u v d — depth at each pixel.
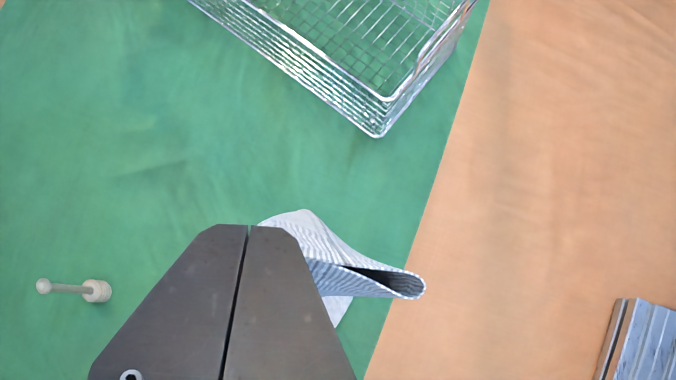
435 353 0.427
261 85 0.477
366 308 0.434
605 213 0.457
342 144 0.466
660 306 0.398
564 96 0.483
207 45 0.486
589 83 0.487
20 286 0.429
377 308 0.434
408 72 0.469
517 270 0.444
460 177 0.462
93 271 0.435
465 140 0.470
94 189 0.452
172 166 0.458
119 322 0.425
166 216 0.448
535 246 0.449
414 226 0.450
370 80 0.467
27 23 0.492
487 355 0.427
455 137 0.470
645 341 0.392
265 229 0.161
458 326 0.432
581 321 0.434
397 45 0.489
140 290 0.433
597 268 0.445
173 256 0.440
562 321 0.434
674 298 0.439
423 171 0.462
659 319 0.395
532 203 0.458
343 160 0.462
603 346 0.426
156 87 0.475
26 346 0.416
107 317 0.426
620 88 0.487
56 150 0.460
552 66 0.490
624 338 0.394
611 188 0.463
